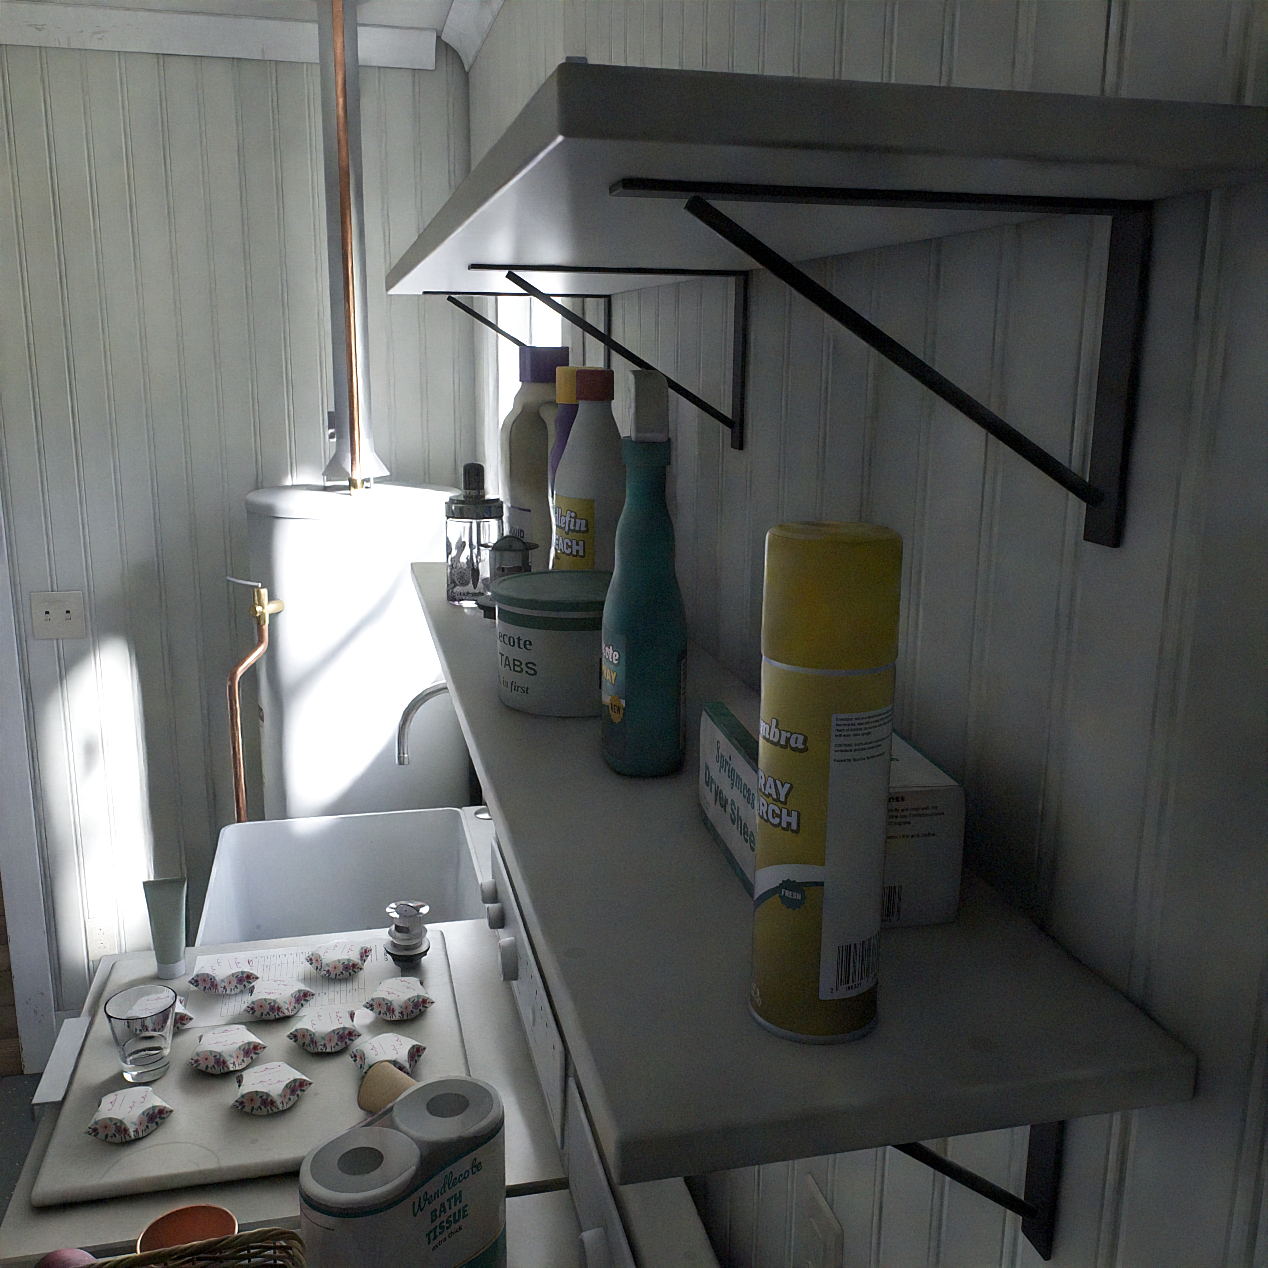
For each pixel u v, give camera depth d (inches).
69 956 125.49
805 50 35.42
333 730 105.34
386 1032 66.23
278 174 114.27
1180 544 20.52
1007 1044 20.73
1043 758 24.84
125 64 109.47
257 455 119.21
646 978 22.77
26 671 118.59
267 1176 56.15
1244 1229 19.71
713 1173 49.87
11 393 113.06
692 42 46.10
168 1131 57.75
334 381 107.21
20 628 117.62
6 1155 113.87
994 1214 27.58
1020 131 16.27
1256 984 19.22
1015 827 26.01
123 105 110.13
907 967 23.27
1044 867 24.98
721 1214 48.99
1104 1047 20.67
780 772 19.98
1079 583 23.37
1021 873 25.85
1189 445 20.20
